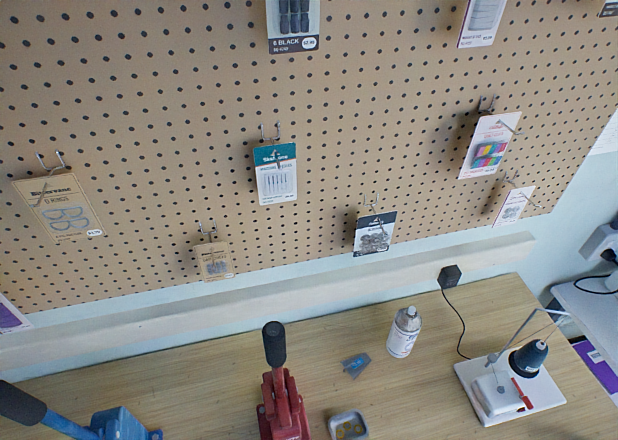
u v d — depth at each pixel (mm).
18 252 657
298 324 1089
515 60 634
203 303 903
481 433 902
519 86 673
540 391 950
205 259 717
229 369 998
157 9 459
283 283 945
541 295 1418
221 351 1031
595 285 1332
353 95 606
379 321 1099
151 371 991
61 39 456
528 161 820
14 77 472
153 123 557
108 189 615
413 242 976
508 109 704
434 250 1021
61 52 465
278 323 511
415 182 779
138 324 869
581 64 673
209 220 714
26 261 675
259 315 964
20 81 476
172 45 490
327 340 1057
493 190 860
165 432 895
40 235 644
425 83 622
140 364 1003
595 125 793
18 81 476
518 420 922
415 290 1152
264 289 932
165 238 718
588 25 621
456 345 1051
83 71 486
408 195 801
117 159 582
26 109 501
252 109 580
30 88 484
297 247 829
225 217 718
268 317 1055
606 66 690
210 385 970
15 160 544
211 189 665
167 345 1031
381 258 991
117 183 611
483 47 602
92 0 437
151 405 935
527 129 752
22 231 630
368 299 1120
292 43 481
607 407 946
